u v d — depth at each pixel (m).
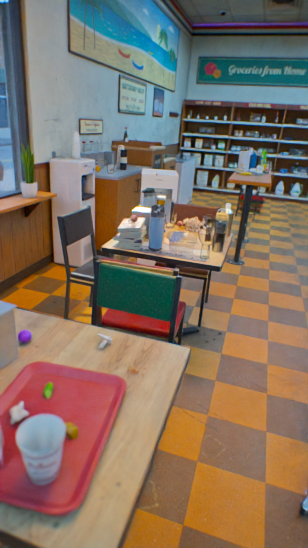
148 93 5.726
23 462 0.762
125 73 4.728
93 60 3.853
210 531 1.384
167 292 1.528
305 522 1.438
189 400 2.032
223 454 1.712
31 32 2.878
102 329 1.266
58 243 3.660
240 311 3.052
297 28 7.045
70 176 3.345
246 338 2.666
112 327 1.891
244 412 1.973
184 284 3.496
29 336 1.150
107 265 1.592
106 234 3.902
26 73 2.953
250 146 8.050
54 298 3.067
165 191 2.980
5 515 0.662
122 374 1.049
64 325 1.275
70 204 3.453
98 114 4.226
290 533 1.396
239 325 2.835
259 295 3.367
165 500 1.486
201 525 1.403
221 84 7.784
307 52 7.136
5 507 0.676
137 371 1.065
